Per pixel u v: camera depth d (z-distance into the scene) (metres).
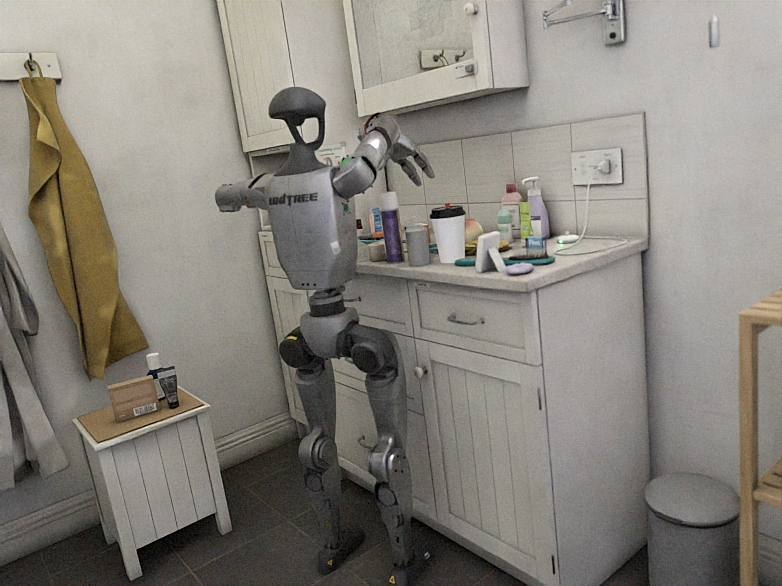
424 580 1.672
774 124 1.261
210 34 2.274
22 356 1.936
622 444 1.572
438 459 1.697
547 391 1.357
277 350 2.569
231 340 2.438
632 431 1.596
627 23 1.450
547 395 1.358
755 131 1.291
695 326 1.495
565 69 1.607
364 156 1.428
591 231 1.651
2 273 1.884
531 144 1.737
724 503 1.366
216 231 2.358
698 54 1.343
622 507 1.601
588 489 1.494
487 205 1.924
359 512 2.033
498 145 1.832
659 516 1.379
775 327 1.352
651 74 1.434
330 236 1.447
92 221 1.947
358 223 2.116
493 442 1.510
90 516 2.156
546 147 1.700
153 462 1.849
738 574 1.398
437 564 1.729
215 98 2.308
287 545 1.908
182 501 1.917
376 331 1.542
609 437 1.531
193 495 1.937
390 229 1.629
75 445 2.119
